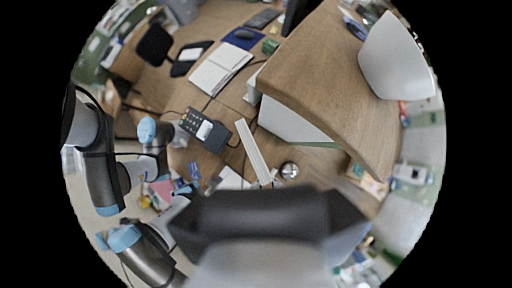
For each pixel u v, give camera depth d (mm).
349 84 103
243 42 451
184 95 448
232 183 434
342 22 108
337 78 103
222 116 445
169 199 432
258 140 442
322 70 103
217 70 438
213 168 440
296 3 171
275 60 104
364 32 98
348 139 102
